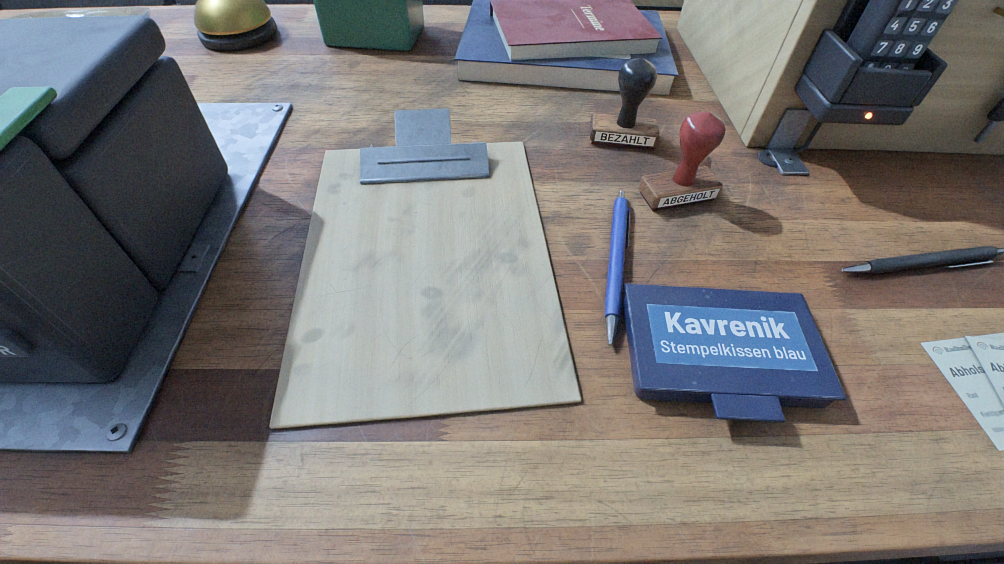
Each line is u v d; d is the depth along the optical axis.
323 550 0.214
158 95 0.286
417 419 0.254
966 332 0.299
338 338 0.281
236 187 0.362
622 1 0.523
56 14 0.569
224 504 0.224
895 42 0.309
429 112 0.384
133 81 0.265
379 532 0.219
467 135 0.419
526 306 0.299
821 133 0.408
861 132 0.407
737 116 0.432
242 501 0.226
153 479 0.230
